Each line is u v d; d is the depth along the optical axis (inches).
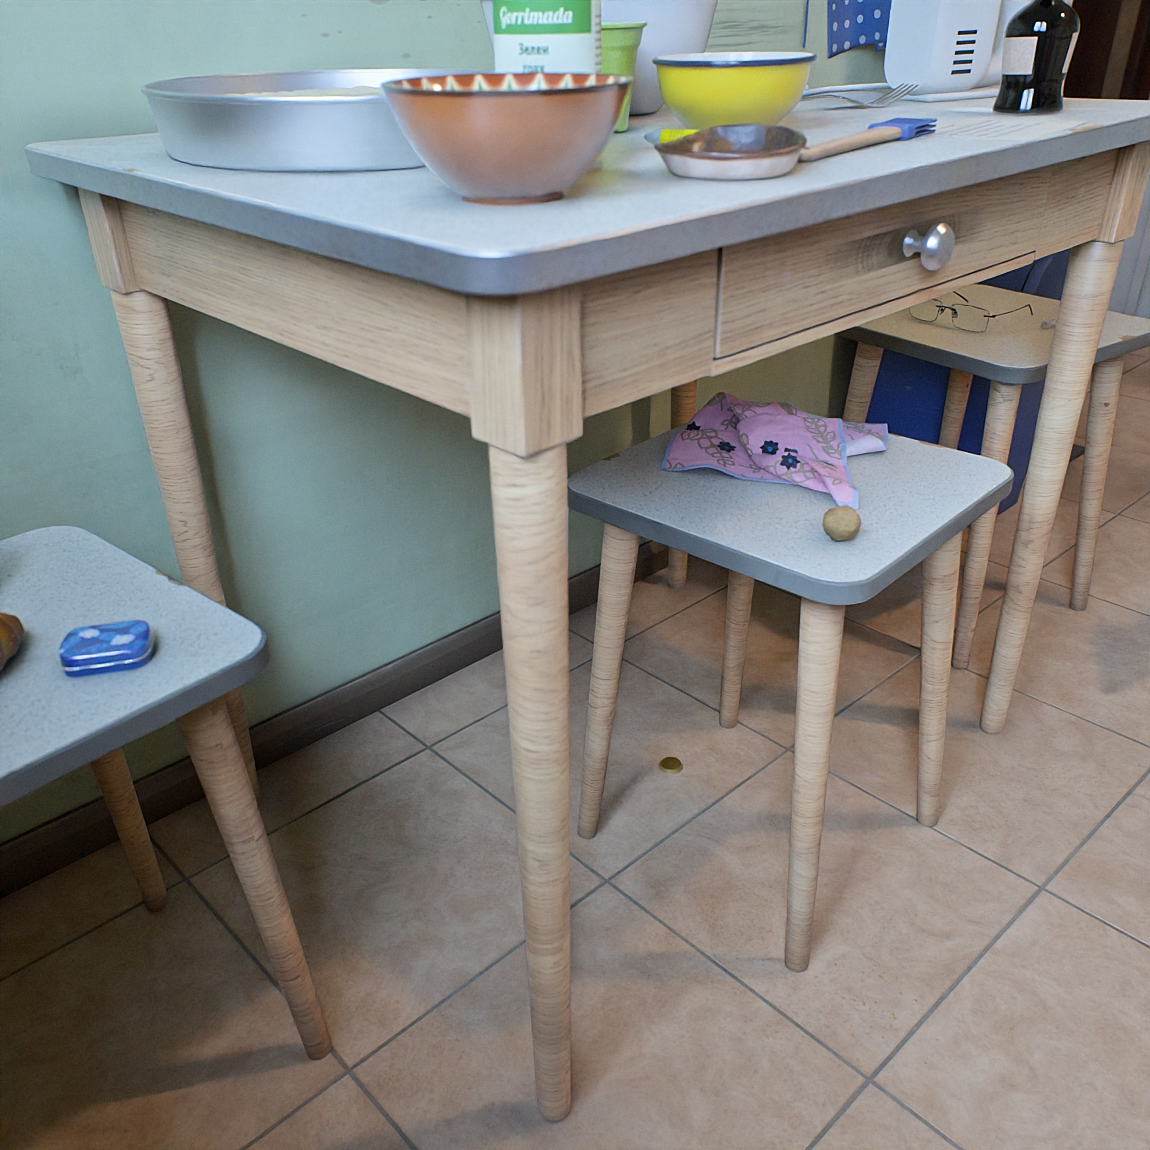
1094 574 69.28
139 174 30.14
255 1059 38.58
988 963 41.80
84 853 47.83
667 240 23.04
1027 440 75.30
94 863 47.54
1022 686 58.27
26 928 44.33
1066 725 55.15
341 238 23.46
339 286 27.95
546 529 25.07
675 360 27.00
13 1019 40.42
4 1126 36.66
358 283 27.22
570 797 50.73
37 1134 36.36
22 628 30.10
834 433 41.64
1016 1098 36.80
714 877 45.98
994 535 74.49
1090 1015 39.70
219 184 28.14
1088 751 53.25
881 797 50.40
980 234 35.50
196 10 39.64
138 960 42.68
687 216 23.35
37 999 41.18
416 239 21.58
